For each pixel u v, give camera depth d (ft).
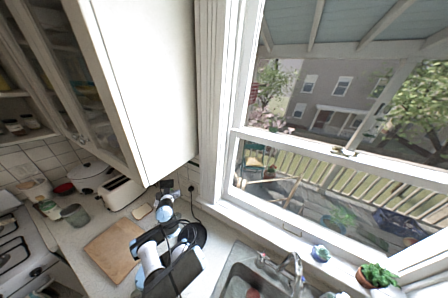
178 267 1.253
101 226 2.719
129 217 2.927
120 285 1.989
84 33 0.841
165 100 1.423
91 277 2.044
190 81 1.646
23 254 2.287
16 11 1.213
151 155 1.491
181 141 1.854
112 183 3.087
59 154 3.401
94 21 0.816
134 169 1.466
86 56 0.948
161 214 1.697
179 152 1.891
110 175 3.603
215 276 2.152
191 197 3.095
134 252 1.539
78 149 3.690
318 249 1.979
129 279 2.053
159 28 1.145
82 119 1.642
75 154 3.669
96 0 0.794
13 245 2.390
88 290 1.922
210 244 2.561
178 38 1.327
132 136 1.243
